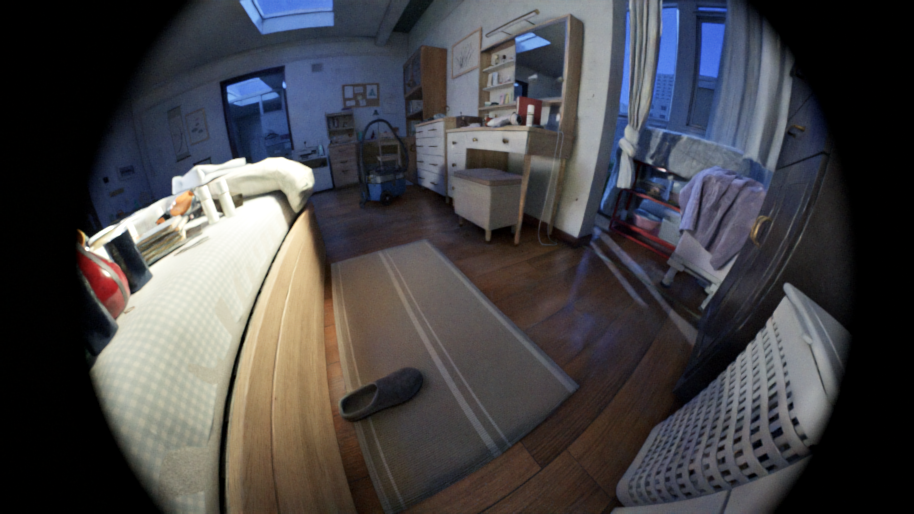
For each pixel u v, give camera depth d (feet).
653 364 2.038
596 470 1.210
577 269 3.869
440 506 1.062
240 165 2.034
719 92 2.405
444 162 6.029
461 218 5.216
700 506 0.278
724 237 2.042
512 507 1.053
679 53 2.970
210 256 0.833
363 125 10.301
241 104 10.571
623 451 1.296
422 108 7.588
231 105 9.448
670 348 2.197
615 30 1.986
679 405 1.518
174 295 0.498
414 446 1.448
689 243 2.742
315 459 0.910
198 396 0.428
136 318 0.279
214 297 0.761
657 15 1.333
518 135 3.314
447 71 6.543
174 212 1.042
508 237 4.947
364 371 2.024
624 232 5.780
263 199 1.914
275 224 1.951
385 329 2.544
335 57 7.236
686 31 2.317
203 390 0.472
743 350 0.968
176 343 0.412
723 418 0.555
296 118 8.050
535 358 2.247
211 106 4.772
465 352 2.320
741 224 1.762
